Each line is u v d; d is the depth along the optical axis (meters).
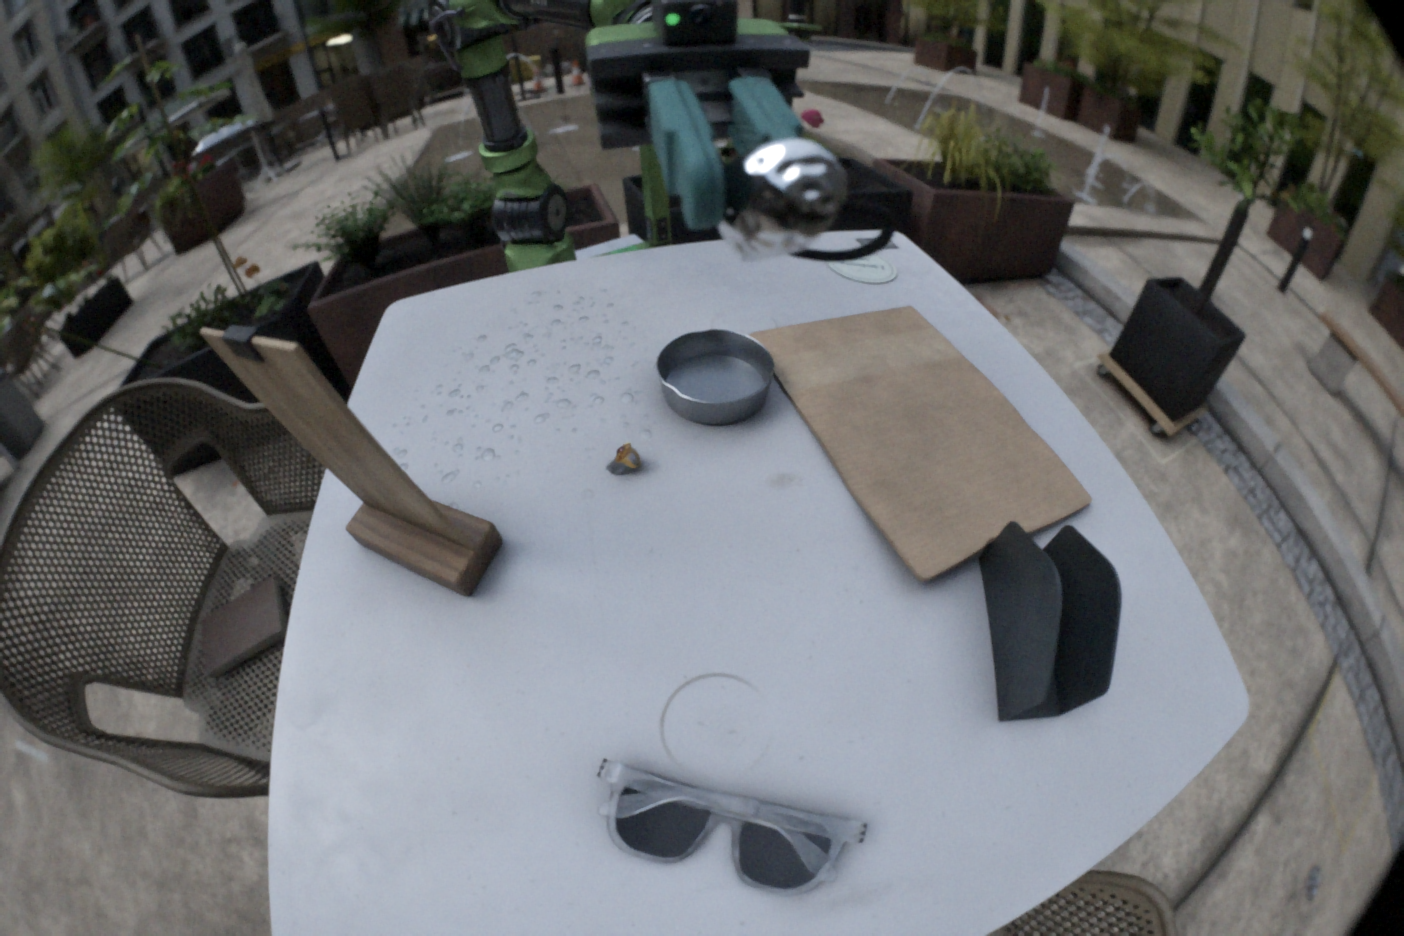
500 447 0.413
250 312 1.424
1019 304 1.780
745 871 0.198
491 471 0.396
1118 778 0.180
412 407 0.459
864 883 0.185
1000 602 0.263
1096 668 0.197
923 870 0.182
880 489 0.345
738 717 0.259
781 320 0.501
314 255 2.610
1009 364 0.437
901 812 0.208
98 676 0.380
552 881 0.202
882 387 0.417
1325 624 0.560
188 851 0.624
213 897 0.560
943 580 0.299
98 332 2.967
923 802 0.209
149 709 0.866
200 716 0.499
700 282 0.561
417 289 1.347
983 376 0.418
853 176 1.689
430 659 0.293
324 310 1.291
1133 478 1.136
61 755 0.680
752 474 0.374
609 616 0.309
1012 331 1.650
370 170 4.081
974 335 0.471
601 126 0.197
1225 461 1.099
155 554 0.568
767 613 0.301
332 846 0.205
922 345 0.456
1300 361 1.465
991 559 0.285
